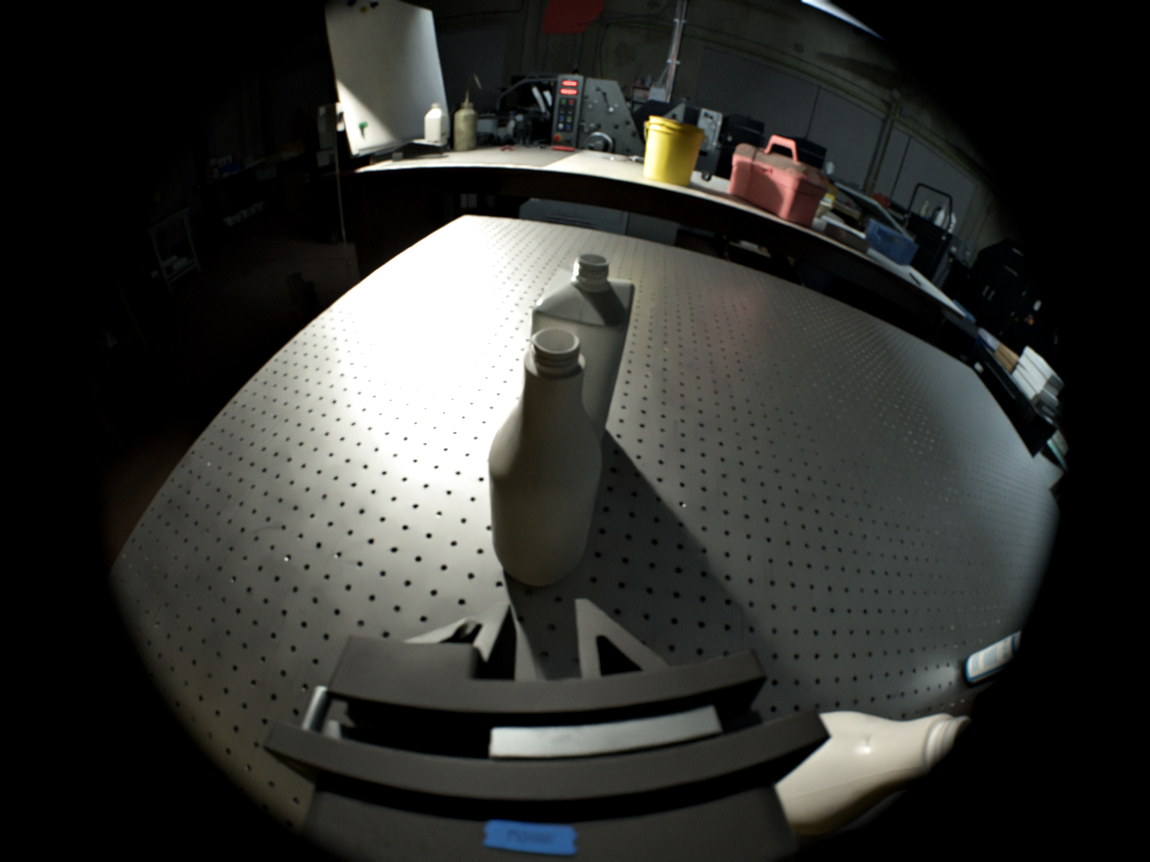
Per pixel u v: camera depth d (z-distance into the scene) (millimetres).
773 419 486
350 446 376
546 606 290
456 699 55
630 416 456
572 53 3634
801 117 3660
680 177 934
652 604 299
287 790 135
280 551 278
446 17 3233
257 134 4380
